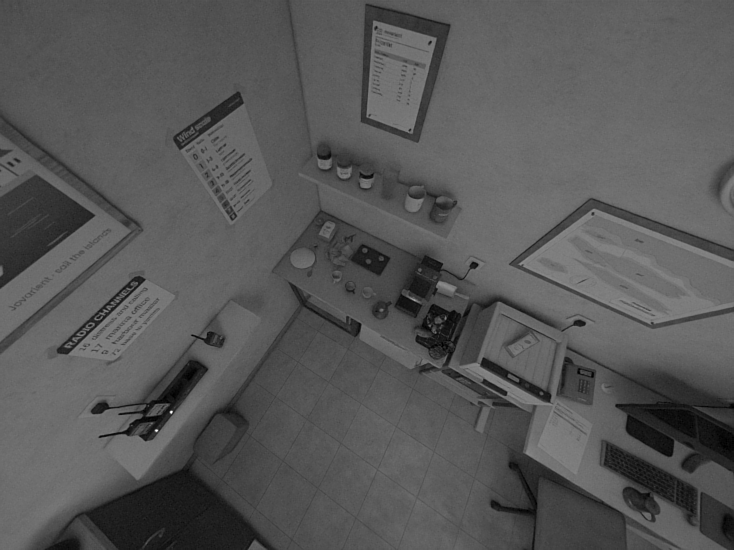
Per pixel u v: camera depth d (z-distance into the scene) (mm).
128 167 675
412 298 1262
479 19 651
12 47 442
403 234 1544
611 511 1446
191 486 1712
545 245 1073
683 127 617
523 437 1989
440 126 916
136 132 654
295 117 1143
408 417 2049
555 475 1883
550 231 1012
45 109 506
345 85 980
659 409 1158
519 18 614
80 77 526
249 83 867
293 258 1626
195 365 1172
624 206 815
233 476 1880
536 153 825
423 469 1899
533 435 1377
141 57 594
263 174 1134
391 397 2113
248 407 2080
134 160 679
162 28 603
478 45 691
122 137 634
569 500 1457
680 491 1254
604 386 1475
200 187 890
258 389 2140
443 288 1553
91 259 691
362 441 1977
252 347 1908
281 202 1356
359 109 1030
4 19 423
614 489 1275
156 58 619
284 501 1817
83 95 542
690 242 792
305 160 1367
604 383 1488
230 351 1243
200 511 1561
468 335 1604
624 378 1504
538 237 1070
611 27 556
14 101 470
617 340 1313
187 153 793
